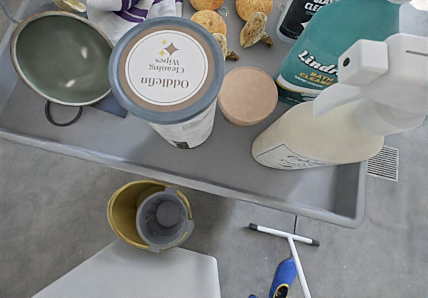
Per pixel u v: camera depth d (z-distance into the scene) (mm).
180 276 740
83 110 363
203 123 224
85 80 359
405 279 1032
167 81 170
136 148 348
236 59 379
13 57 267
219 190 295
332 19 202
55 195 1115
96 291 548
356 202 294
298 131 183
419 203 1114
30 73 300
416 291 1021
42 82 316
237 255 1054
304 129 179
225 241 1068
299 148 190
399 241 1071
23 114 361
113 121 359
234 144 350
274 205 290
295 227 1086
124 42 177
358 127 148
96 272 634
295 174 340
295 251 967
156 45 177
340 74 100
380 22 183
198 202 1110
